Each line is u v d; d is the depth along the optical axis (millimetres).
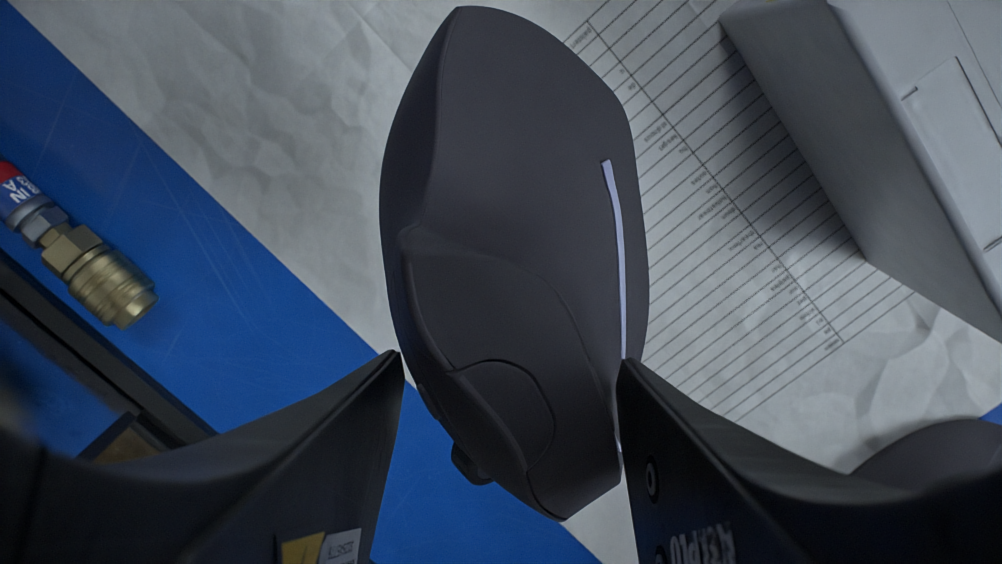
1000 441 306
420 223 119
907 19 167
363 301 301
